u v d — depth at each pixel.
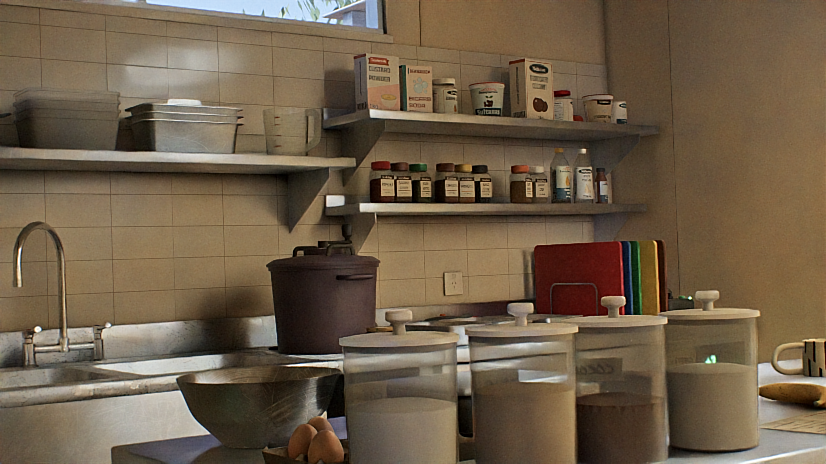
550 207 4.193
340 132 3.933
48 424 2.617
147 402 2.758
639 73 4.554
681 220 4.389
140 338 3.463
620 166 4.648
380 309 3.979
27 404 2.587
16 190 3.281
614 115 4.489
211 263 3.630
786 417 1.719
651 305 4.086
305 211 3.713
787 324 4.002
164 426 2.781
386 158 4.041
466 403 1.611
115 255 3.446
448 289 4.168
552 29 4.543
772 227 4.047
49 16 3.357
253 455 1.546
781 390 1.883
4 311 3.248
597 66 4.672
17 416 2.577
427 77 3.937
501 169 4.350
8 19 3.287
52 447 2.620
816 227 3.900
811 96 3.908
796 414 1.746
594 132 4.311
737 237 4.173
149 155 3.205
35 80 3.326
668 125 4.435
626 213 4.473
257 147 3.742
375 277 3.412
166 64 3.567
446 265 4.178
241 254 3.693
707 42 4.271
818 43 3.882
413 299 4.085
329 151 3.904
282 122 3.801
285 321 3.334
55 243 3.234
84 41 3.416
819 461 1.448
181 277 3.568
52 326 3.326
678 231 4.402
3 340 3.226
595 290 4.038
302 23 3.892
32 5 3.324
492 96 4.047
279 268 3.326
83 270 3.387
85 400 2.670
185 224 3.583
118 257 3.451
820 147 3.882
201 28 3.642
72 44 3.394
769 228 4.058
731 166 4.190
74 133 3.387
